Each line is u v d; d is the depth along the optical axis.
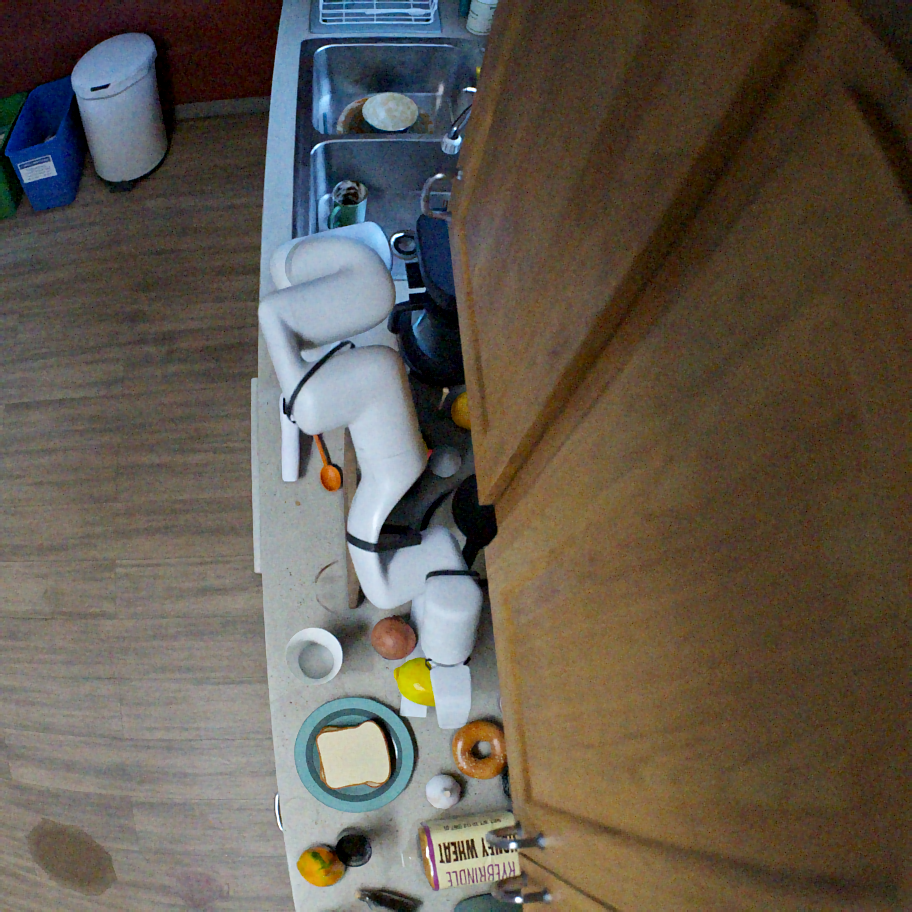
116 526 2.169
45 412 2.243
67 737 1.928
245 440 2.322
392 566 0.972
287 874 1.911
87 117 2.186
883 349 0.224
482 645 1.320
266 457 1.372
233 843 1.917
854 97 0.215
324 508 1.358
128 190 2.518
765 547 0.310
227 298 2.473
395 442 0.912
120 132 2.290
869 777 0.229
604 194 0.485
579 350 0.542
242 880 1.880
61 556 2.107
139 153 2.449
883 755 0.224
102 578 2.110
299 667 1.249
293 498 1.355
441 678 1.036
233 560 2.196
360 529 0.941
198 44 2.343
